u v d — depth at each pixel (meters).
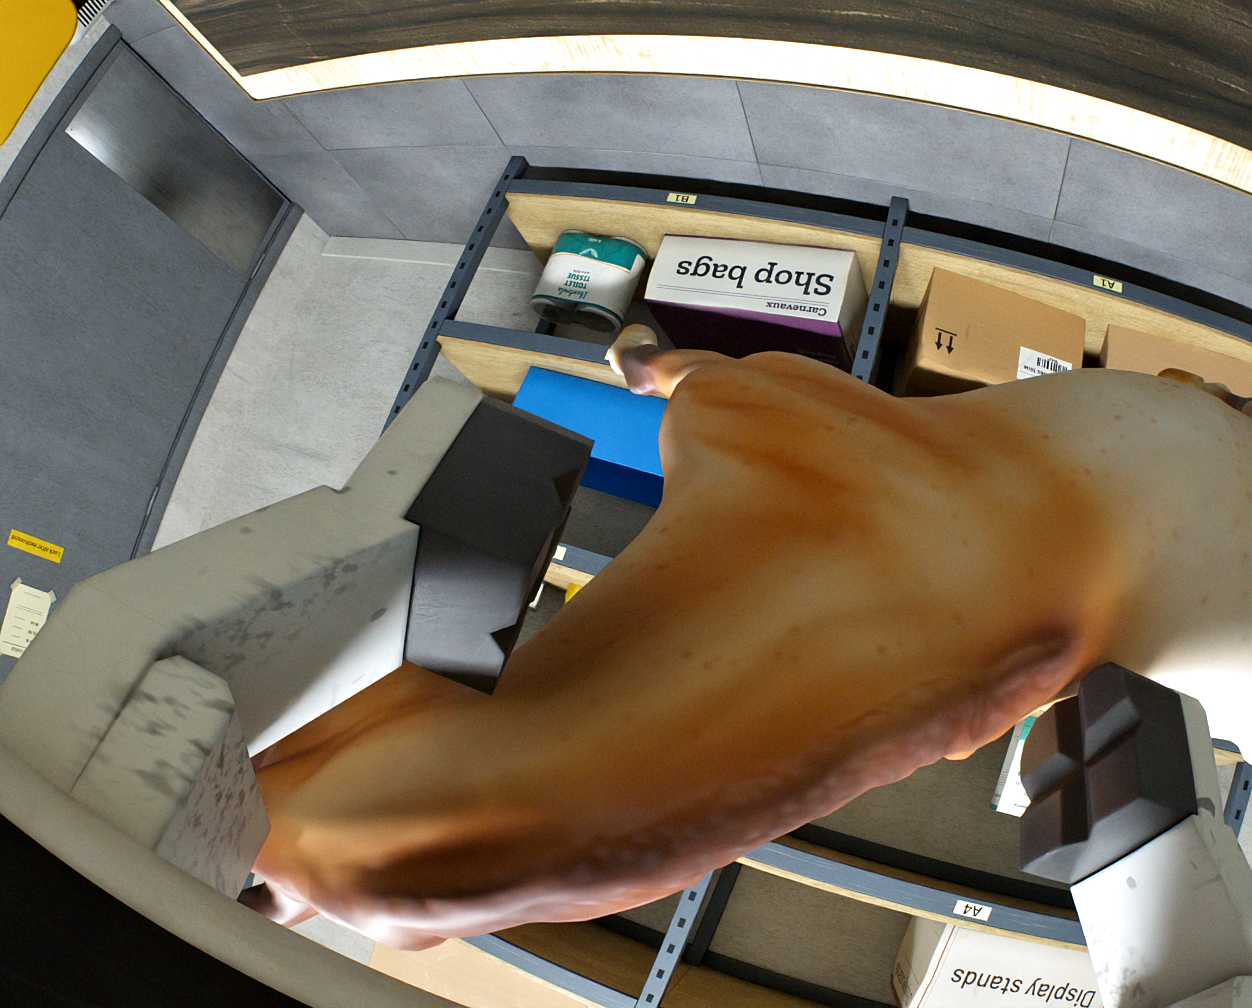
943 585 0.070
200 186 1.933
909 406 0.091
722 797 0.060
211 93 1.719
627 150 1.582
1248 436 0.075
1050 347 1.315
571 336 2.067
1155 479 0.074
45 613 1.780
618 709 0.063
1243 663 0.071
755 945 1.496
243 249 2.169
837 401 0.091
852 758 0.062
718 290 1.550
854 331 1.557
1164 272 1.215
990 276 1.338
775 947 1.482
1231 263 1.075
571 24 0.333
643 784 0.060
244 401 2.358
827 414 0.087
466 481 0.057
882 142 1.270
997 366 1.324
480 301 2.197
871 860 1.461
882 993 1.378
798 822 0.062
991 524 0.073
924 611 0.070
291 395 2.326
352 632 0.055
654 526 0.089
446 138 1.727
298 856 0.062
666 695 0.064
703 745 0.062
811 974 1.439
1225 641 0.071
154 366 1.987
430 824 0.059
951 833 1.448
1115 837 0.059
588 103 1.456
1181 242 1.111
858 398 0.092
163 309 1.959
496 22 0.344
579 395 1.550
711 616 0.070
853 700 0.065
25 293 1.509
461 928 0.057
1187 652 0.073
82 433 1.803
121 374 1.883
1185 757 0.058
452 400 0.062
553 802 0.059
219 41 0.398
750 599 0.071
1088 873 0.064
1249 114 0.204
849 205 1.496
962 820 1.449
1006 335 1.338
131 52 1.525
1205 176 0.254
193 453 2.210
